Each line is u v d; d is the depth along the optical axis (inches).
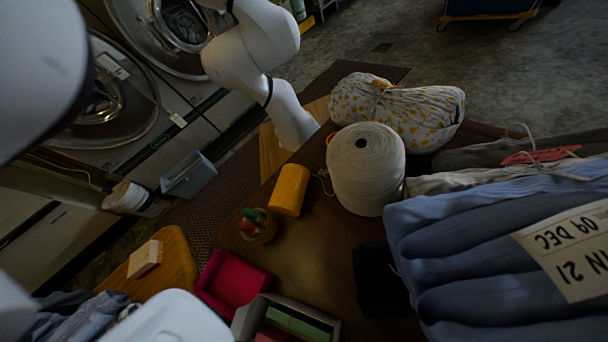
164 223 66.47
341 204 17.16
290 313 12.24
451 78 58.89
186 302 4.77
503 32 62.65
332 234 15.88
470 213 6.18
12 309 2.45
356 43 94.69
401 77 67.06
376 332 11.51
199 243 55.70
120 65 47.60
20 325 2.82
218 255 17.27
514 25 59.32
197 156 64.90
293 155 23.08
